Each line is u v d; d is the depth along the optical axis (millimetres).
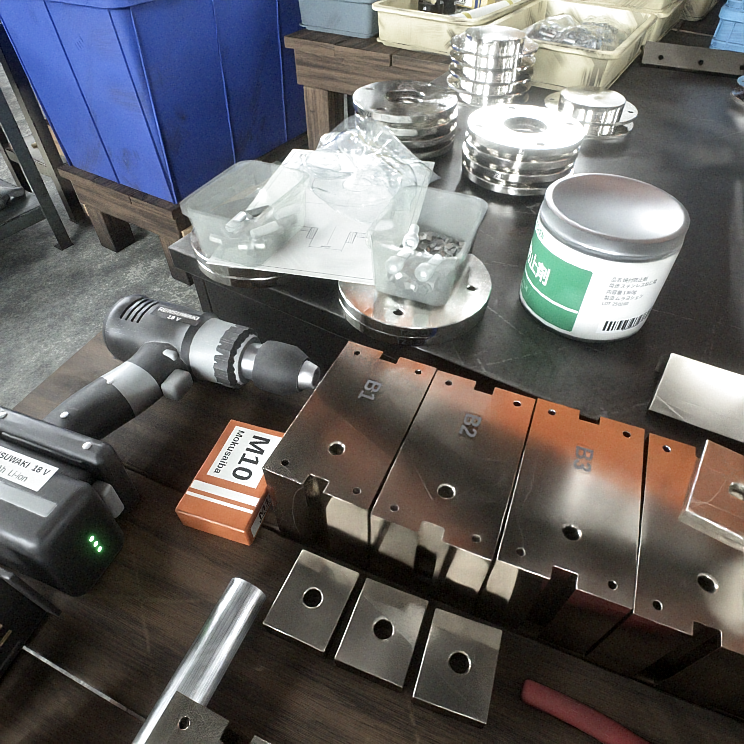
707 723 297
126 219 1559
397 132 769
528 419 349
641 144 870
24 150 1515
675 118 957
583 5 1252
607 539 289
